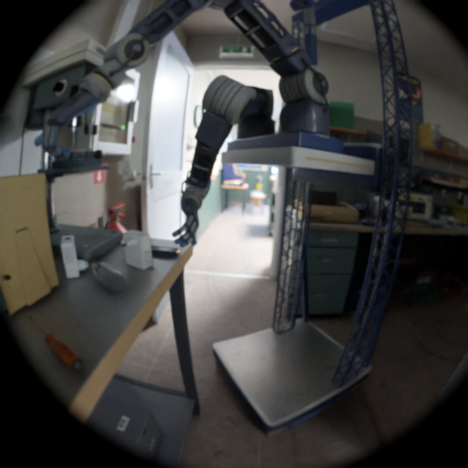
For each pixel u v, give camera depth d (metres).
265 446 0.649
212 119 0.522
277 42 0.486
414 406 0.718
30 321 0.215
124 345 0.271
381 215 0.735
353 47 1.911
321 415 0.817
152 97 1.226
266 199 6.964
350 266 1.582
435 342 1.199
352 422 0.736
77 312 0.282
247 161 0.718
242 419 0.809
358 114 2.058
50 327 0.225
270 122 0.811
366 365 0.931
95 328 0.261
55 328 0.228
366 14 1.261
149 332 1.391
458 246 2.034
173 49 1.363
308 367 0.986
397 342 1.310
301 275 1.252
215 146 0.559
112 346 0.239
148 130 1.265
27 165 0.516
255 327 1.592
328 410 0.844
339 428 0.715
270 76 3.175
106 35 0.770
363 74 1.971
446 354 1.035
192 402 0.745
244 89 0.477
